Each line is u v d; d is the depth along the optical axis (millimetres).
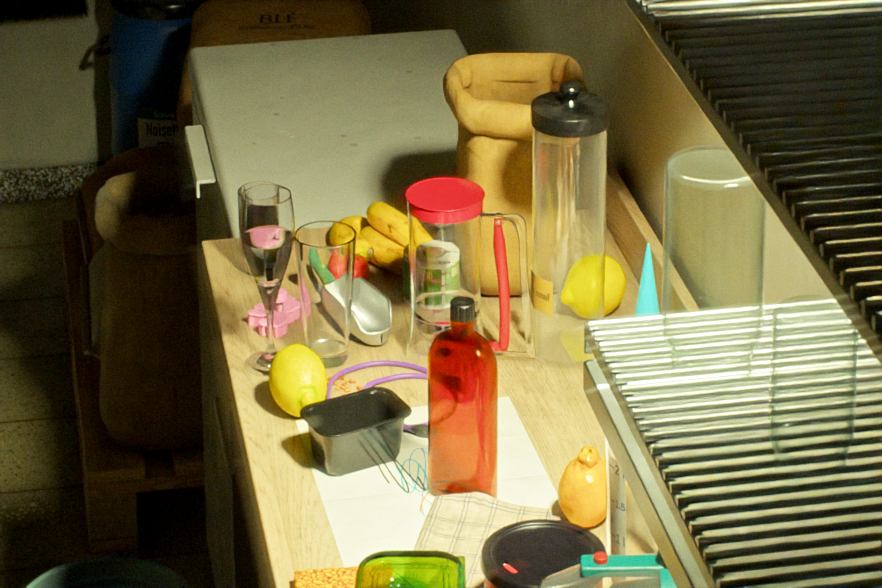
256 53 4837
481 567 2984
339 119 4539
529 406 3509
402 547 3181
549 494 3296
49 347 6018
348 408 3399
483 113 3712
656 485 2373
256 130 4495
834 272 1763
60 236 6578
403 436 3434
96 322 5479
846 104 2019
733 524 2180
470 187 3598
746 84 2069
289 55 4826
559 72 3902
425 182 3614
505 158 3742
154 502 5378
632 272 3889
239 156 4390
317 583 3074
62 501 5381
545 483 3321
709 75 2085
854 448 2434
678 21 2187
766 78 2071
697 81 2086
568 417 3480
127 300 5120
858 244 1784
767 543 2144
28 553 5195
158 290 5105
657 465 2278
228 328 3723
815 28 2186
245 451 3418
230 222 4164
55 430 5657
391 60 4801
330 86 4683
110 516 5178
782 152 1946
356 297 3763
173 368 5145
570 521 3223
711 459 2283
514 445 3411
